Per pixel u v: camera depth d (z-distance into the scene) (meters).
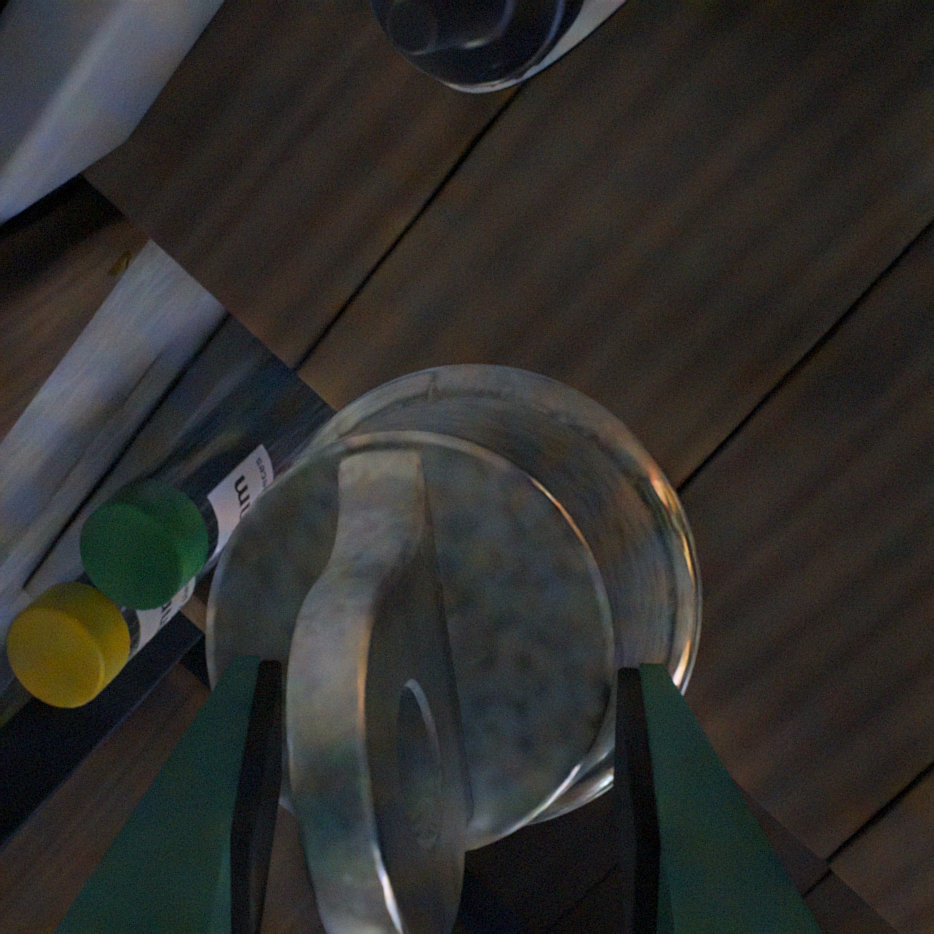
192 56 0.506
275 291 0.519
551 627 0.247
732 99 0.471
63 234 0.585
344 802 0.218
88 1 0.439
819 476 0.493
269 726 0.236
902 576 0.495
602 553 0.250
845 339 0.481
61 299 0.598
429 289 0.507
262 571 0.252
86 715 1.379
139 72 0.479
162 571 0.931
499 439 0.253
